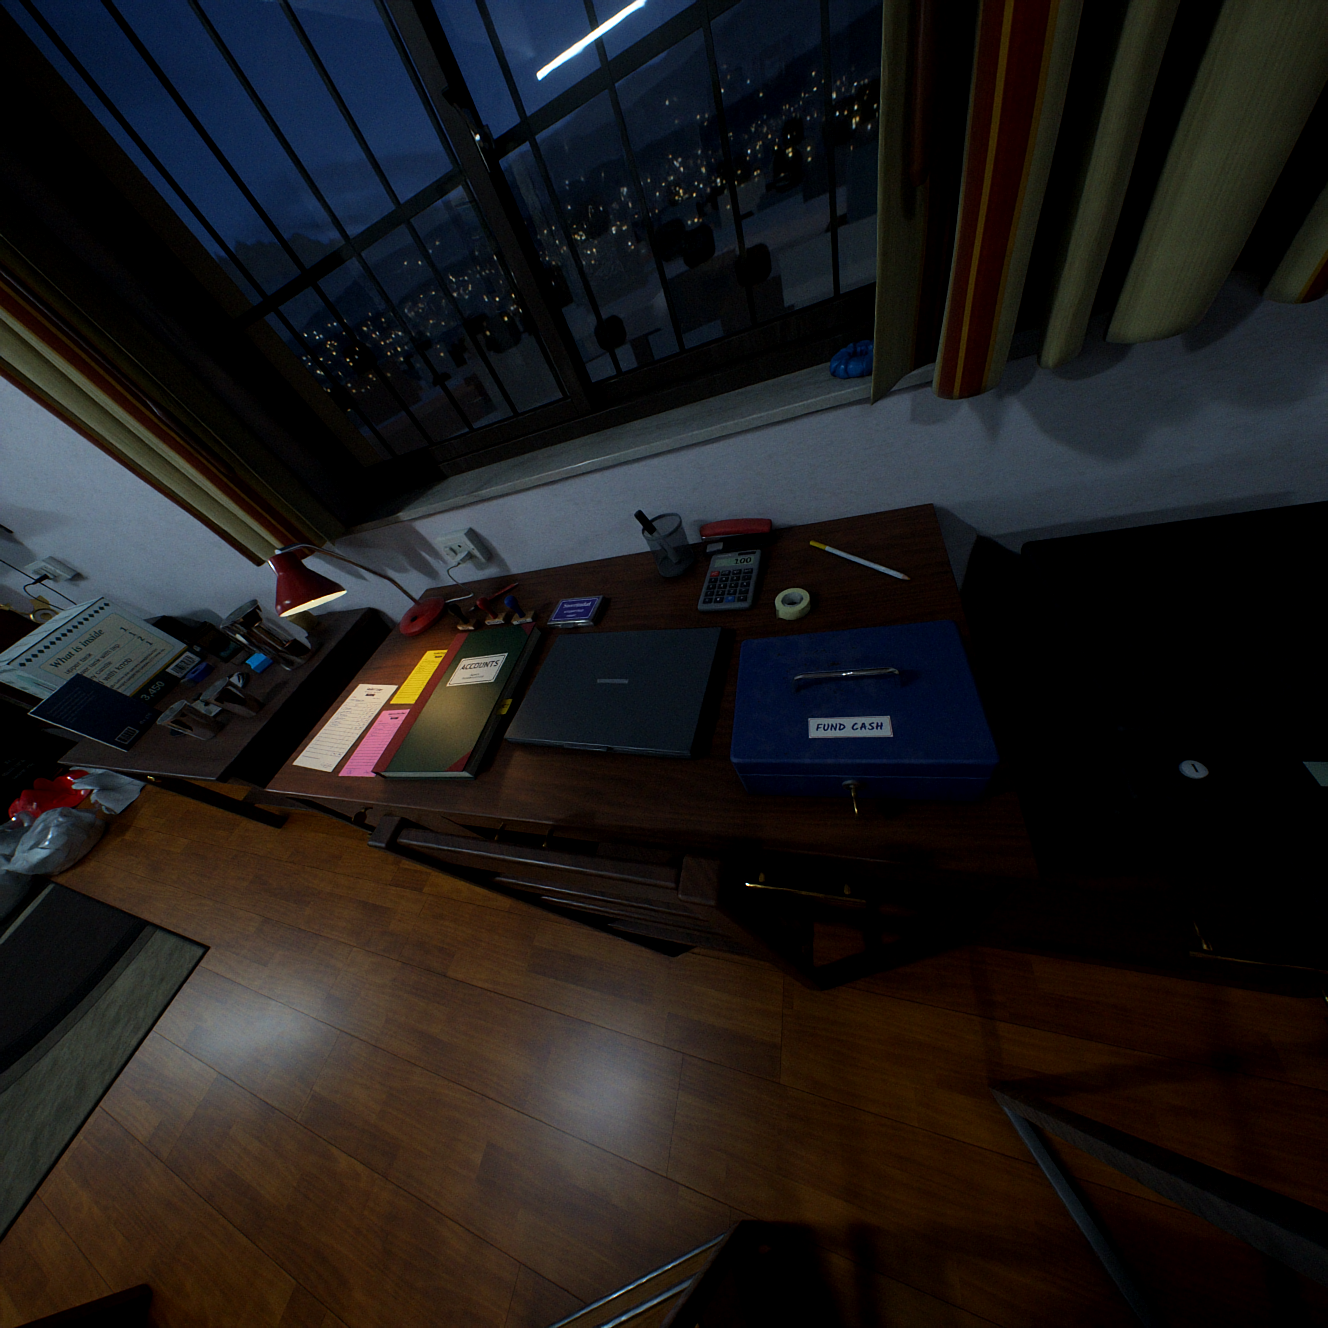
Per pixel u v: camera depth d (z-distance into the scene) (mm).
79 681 1223
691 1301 557
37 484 1236
